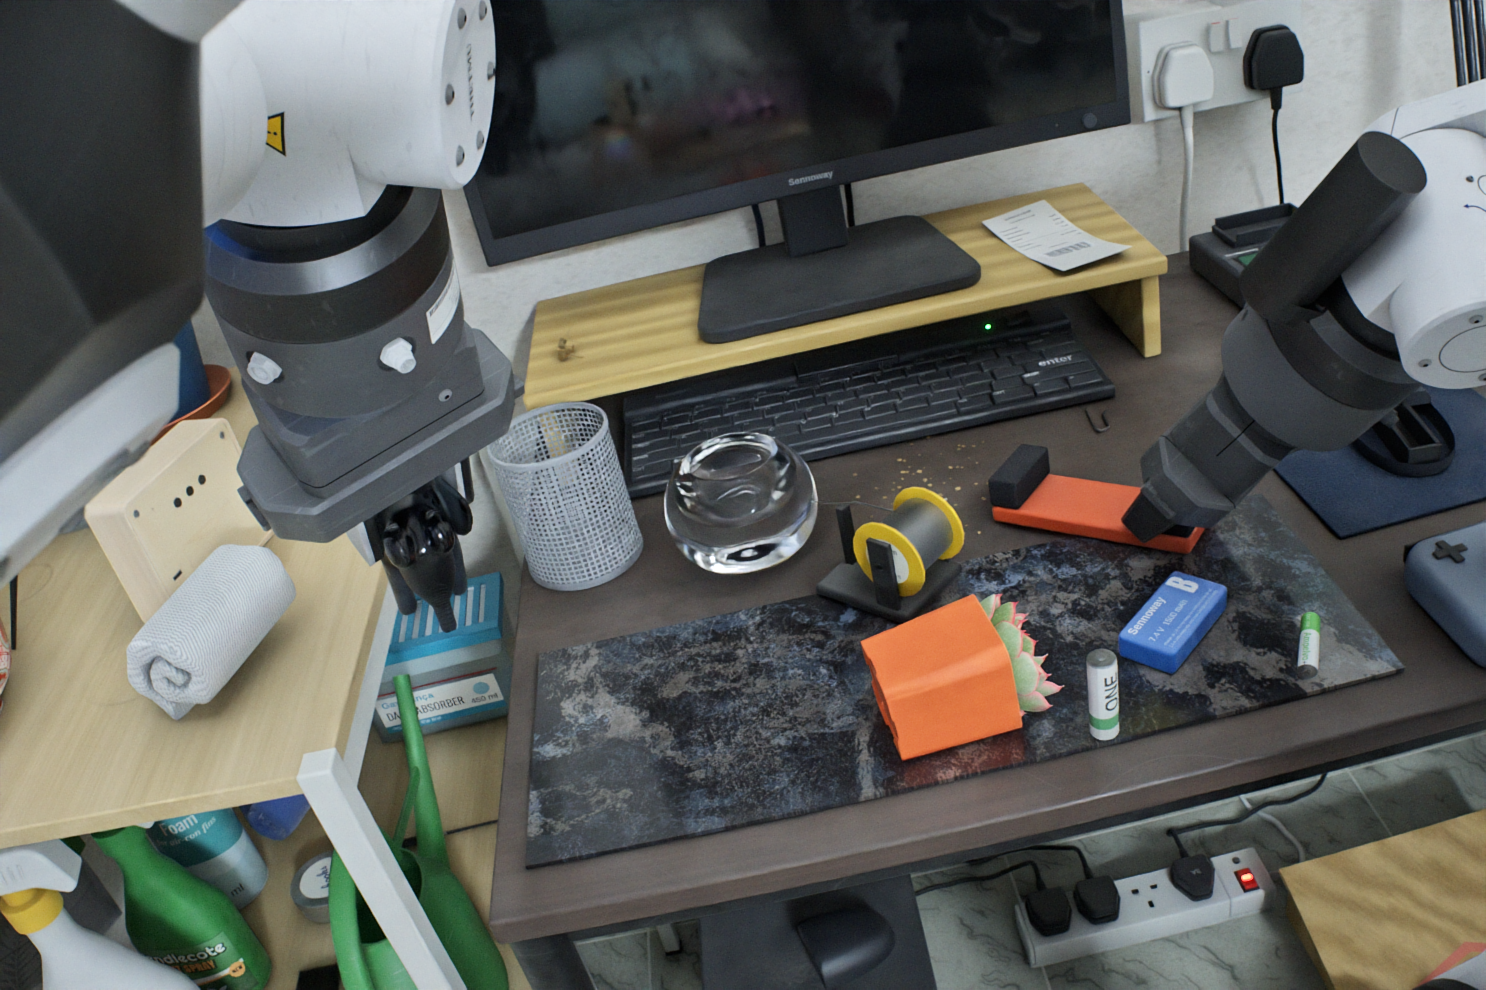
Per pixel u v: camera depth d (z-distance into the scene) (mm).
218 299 397
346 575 704
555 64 847
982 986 1325
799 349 891
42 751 616
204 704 623
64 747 615
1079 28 869
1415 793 1405
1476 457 735
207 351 1079
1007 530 781
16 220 80
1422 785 1413
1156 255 882
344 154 345
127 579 676
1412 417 757
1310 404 570
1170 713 613
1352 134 1063
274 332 398
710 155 892
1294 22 974
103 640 698
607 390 894
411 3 329
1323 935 1206
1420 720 580
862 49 863
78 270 87
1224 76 994
